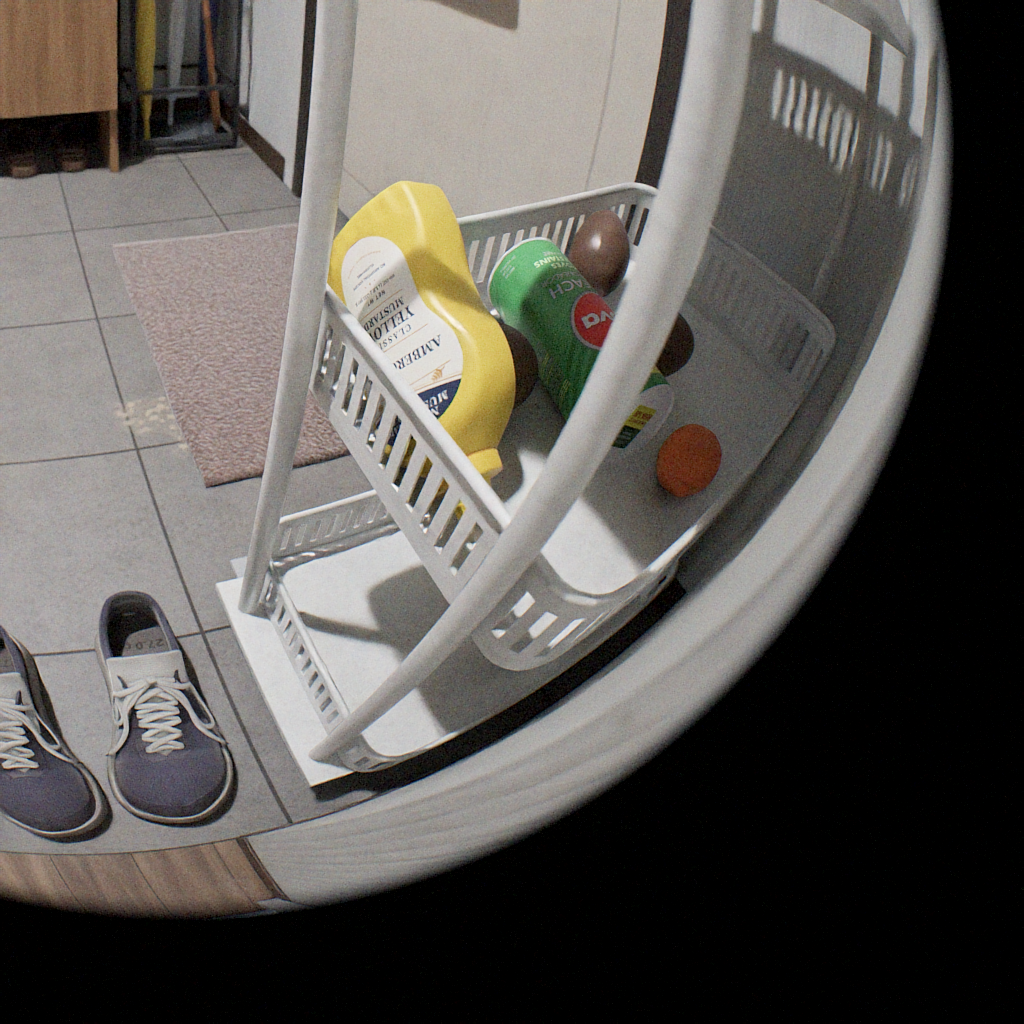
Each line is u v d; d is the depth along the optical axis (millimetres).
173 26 1717
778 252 376
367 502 555
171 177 1585
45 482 740
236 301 1108
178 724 372
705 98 109
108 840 252
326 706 377
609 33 658
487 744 294
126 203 1458
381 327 338
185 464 781
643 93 614
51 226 1355
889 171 215
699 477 229
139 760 339
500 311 423
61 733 397
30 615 546
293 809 295
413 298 323
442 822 58
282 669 428
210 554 644
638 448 289
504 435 337
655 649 73
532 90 815
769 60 381
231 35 1832
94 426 842
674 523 230
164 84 1919
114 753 364
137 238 1320
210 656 507
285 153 1547
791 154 361
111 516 695
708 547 372
